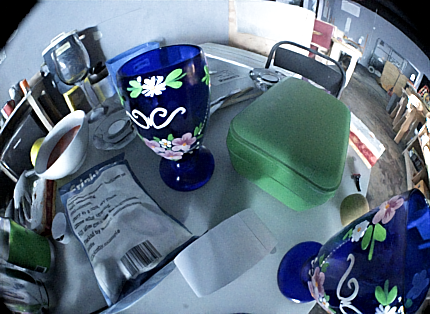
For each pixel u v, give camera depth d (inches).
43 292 3.02
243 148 6.31
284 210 7.33
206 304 5.24
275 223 7.03
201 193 7.91
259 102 6.99
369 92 82.94
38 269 3.52
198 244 3.79
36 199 5.83
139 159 9.09
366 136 8.03
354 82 87.81
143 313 4.80
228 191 7.94
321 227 6.73
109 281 3.73
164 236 5.42
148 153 9.30
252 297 5.34
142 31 42.41
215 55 48.73
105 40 34.31
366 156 8.40
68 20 15.45
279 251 6.35
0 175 17.43
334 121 6.50
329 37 66.89
